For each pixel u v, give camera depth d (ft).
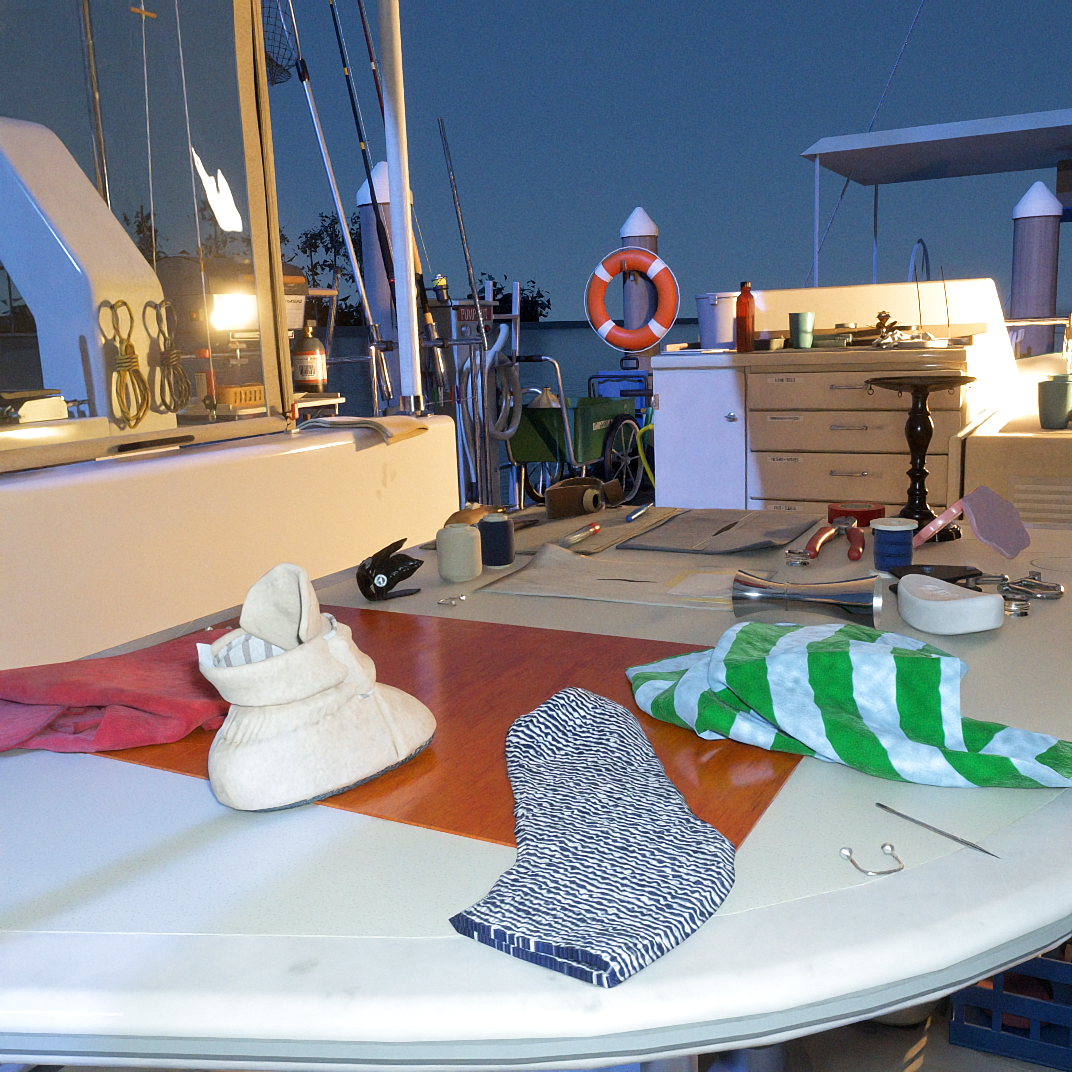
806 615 2.774
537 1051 1.206
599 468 20.885
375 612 2.954
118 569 4.478
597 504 4.348
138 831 1.690
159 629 4.689
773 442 10.727
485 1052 1.207
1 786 1.887
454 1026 1.220
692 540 3.747
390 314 15.130
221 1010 1.248
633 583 3.184
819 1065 4.551
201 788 1.844
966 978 1.318
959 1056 4.579
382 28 6.222
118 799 1.813
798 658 1.916
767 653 2.032
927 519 3.671
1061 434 8.328
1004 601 2.694
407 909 1.428
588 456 17.802
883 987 1.285
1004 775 1.666
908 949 1.311
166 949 1.360
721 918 1.380
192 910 1.448
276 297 5.632
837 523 3.787
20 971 1.325
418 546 3.900
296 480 5.424
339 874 1.529
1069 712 2.033
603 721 1.892
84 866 1.583
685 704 1.954
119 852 1.622
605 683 2.286
